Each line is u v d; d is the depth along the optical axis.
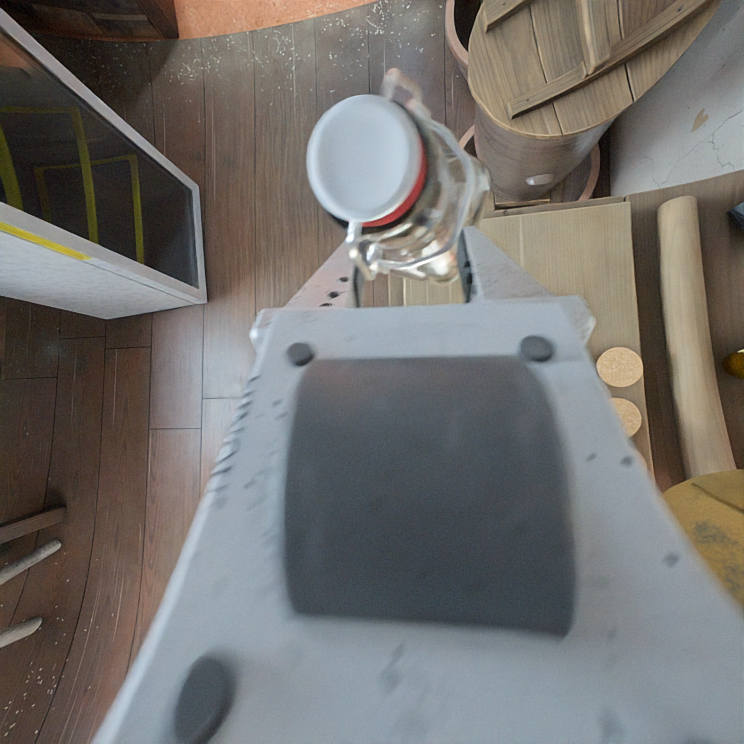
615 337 0.553
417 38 1.479
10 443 1.674
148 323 1.604
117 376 1.611
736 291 0.565
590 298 0.563
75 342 1.664
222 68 1.634
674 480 0.557
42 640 1.558
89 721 1.494
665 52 0.742
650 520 0.051
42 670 1.545
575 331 0.077
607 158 1.228
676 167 0.920
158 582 1.497
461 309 0.085
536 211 0.623
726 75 0.849
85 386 1.637
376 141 0.085
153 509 1.528
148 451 1.554
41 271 1.120
